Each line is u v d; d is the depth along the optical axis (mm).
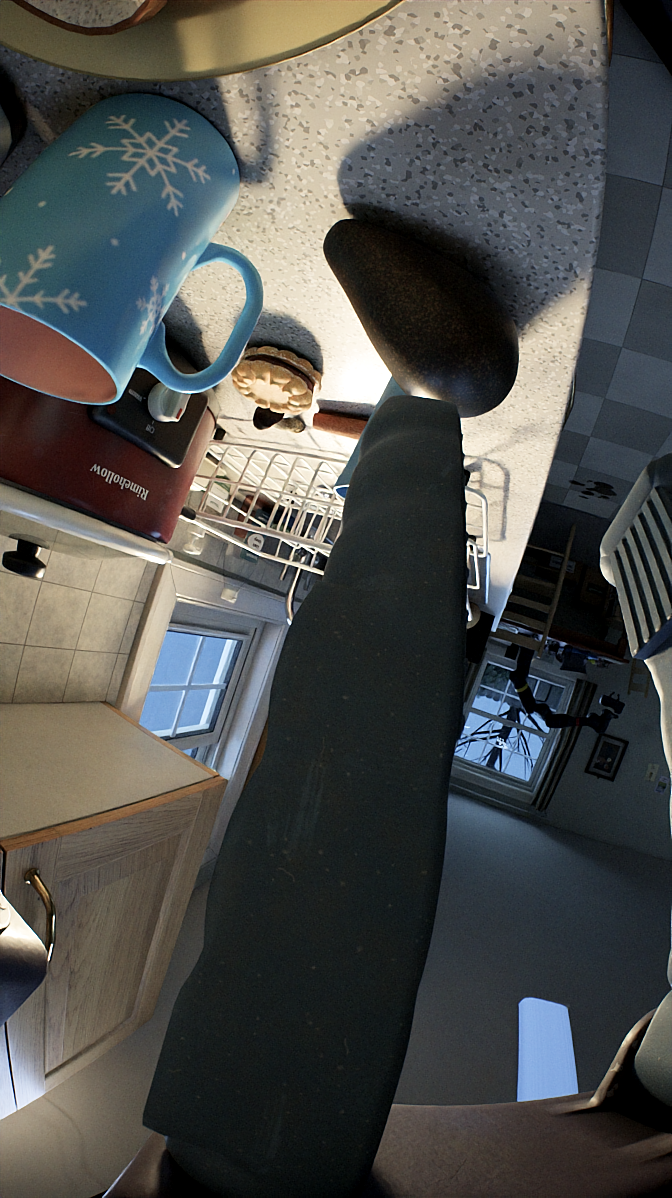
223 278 230
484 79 69
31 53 53
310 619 55
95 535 304
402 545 64
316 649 52
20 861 320
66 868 380
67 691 704
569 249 129
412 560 62
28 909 332
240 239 191
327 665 51
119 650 801
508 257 150
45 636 636
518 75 63
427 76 75
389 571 62
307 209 159
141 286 129
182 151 110
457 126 93
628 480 1768
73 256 103
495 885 2020
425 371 169
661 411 1204
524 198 115
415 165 118
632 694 3184
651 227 592
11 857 309
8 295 95
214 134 115
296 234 179
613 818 3043
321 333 267
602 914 1781
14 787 404
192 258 151
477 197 124
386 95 87
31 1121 311
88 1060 460
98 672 764
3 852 306
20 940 59
